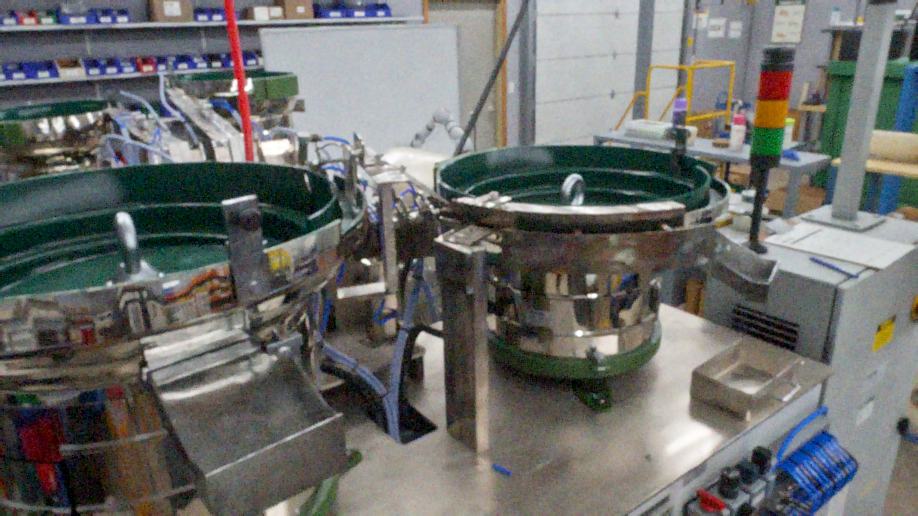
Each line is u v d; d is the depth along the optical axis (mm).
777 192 3143
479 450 1146
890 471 1965
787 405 1280
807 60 9095
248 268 637
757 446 1246
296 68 4734
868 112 1679
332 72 4910
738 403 1223
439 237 1083
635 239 1021
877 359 1624
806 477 1345
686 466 1104
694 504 1168
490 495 1049
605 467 1107
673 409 1264
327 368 1259
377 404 1309
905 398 1861
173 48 5025
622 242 1021
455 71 5585
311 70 4807
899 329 1668
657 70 8494
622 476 1084
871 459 1814
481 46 6891
